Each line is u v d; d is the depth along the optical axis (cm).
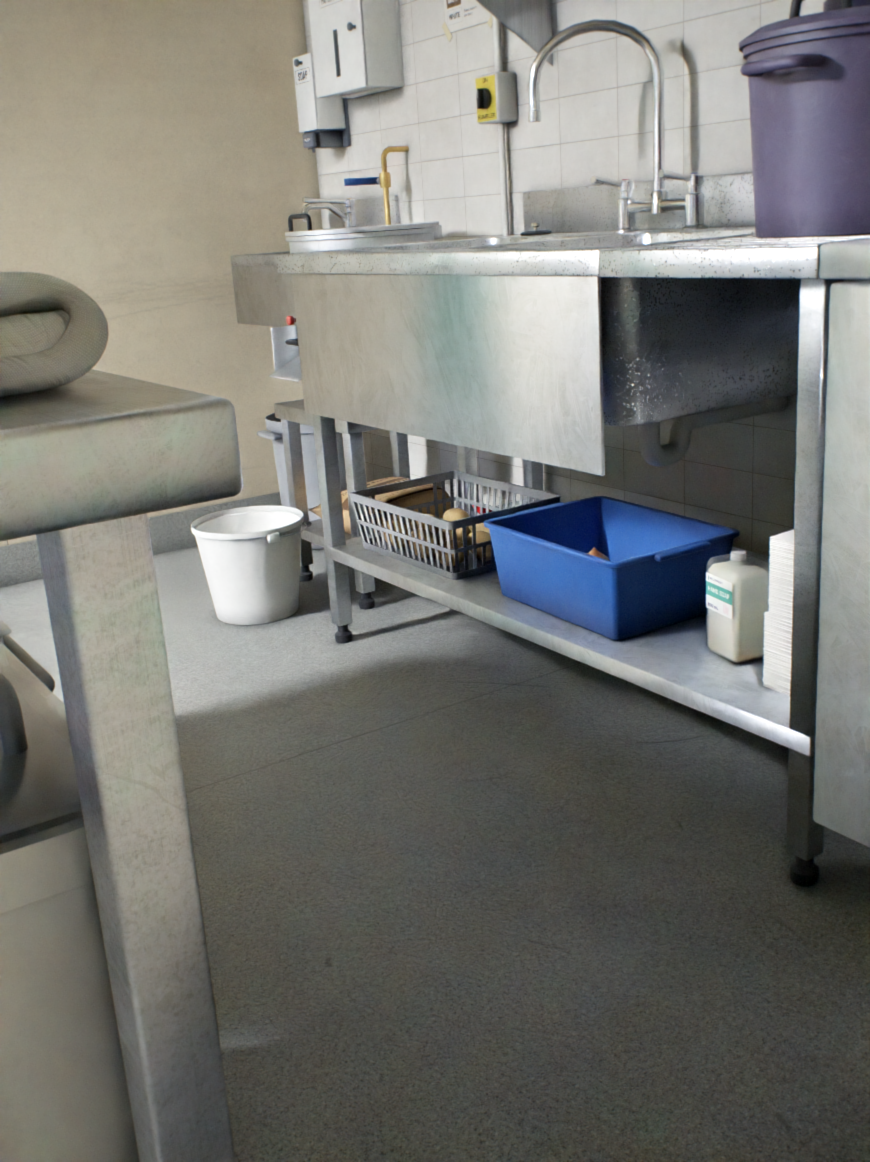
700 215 235.1
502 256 191.4
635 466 279.5
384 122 336.6
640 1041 142.2
